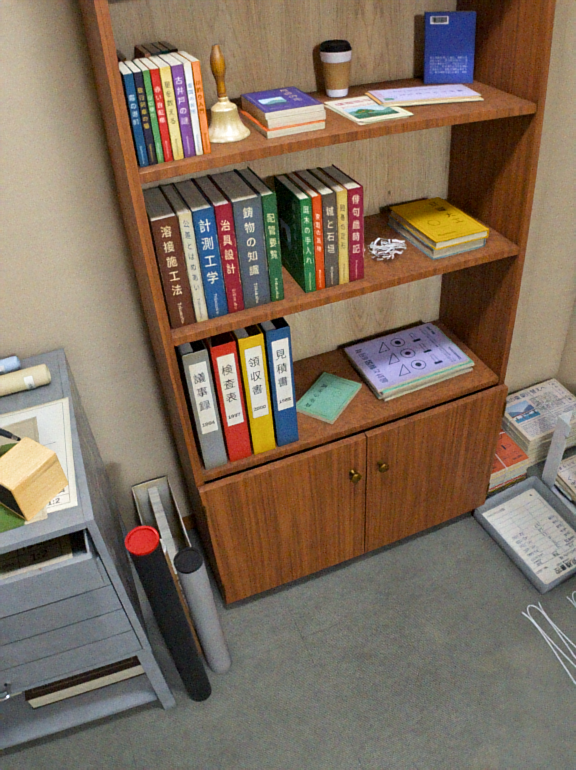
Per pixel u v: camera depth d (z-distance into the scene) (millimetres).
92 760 1398
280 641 1634
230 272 1175
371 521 1695
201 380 1271
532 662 1518
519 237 1356
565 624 1590
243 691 1528
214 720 1471
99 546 1075
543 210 1755
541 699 1438
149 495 1742
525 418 2039
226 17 1155
